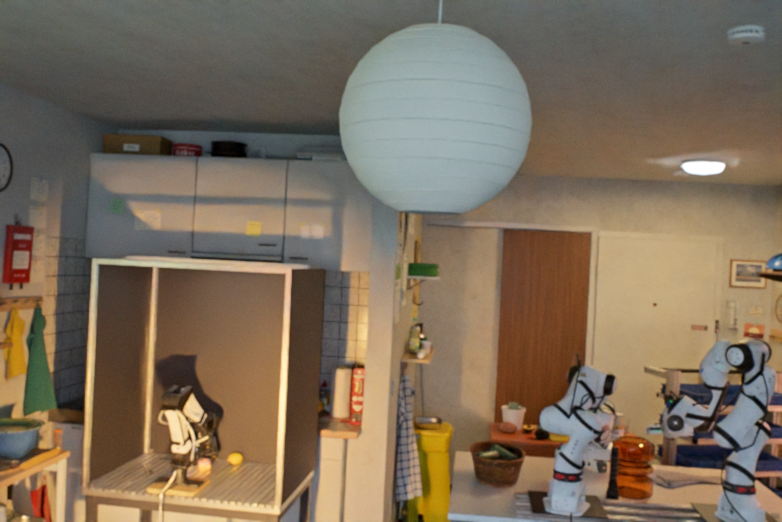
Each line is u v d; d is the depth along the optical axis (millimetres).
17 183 3518
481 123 1409
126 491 3099
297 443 3233
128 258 3412
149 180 4139
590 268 5707
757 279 5582
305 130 4246
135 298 3531
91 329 3130
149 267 3663
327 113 3721
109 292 3283
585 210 5725
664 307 5636
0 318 3437
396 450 4428
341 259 4031
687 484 3553
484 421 5786
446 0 2047
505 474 3383
